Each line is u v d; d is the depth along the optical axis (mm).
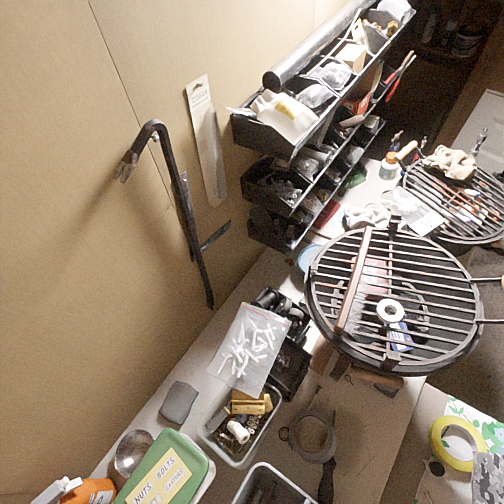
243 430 691
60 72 378
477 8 2218
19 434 568
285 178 855
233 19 569
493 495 706
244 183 817
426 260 744
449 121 2253
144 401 908
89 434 750
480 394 1649
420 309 783
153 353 835
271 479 771
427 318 720
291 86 761
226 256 947
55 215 449
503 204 1006
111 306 625
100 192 494
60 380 595
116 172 488
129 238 587
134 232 591
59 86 383
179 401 883
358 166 1351
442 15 2404
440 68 2428
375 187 1298
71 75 389
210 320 1044
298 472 775
